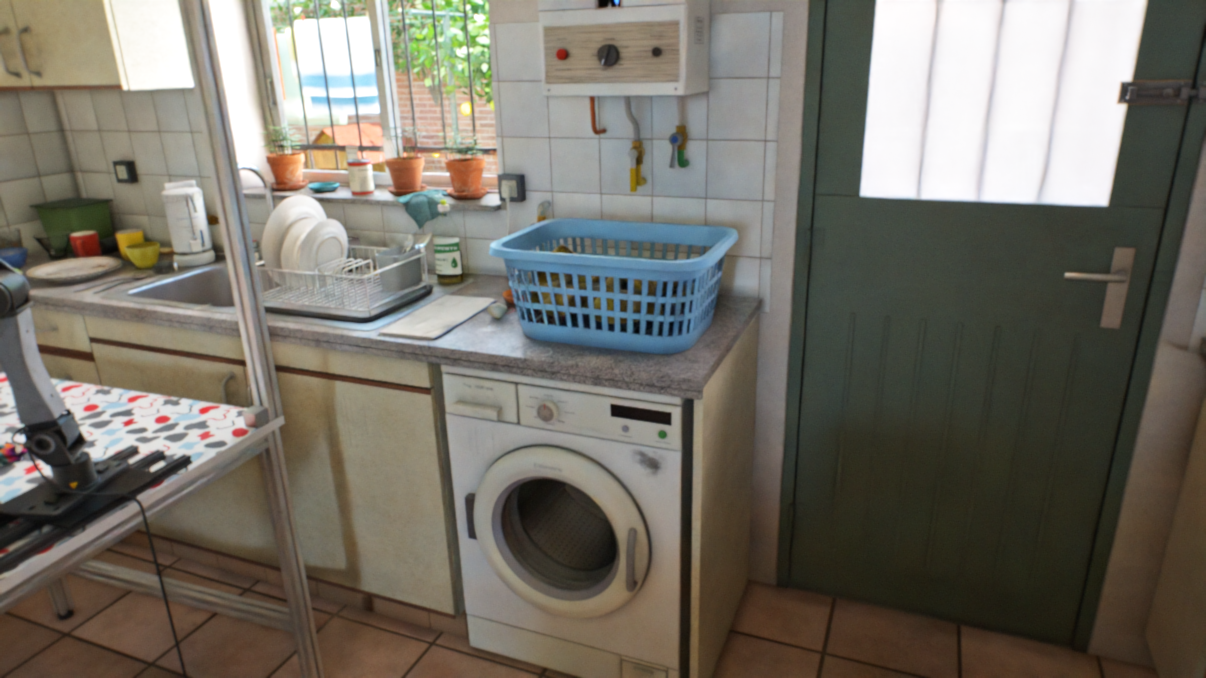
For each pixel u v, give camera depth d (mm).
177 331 2163
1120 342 1822
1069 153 1755
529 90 2163
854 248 1979
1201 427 1776
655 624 1873
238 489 2284
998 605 2141
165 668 2118
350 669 2095
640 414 1695
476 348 1792
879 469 2143
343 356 1961
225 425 1747
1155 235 1728
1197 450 1785
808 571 2329
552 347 1786
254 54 2656
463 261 2426
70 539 1338
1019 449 1984
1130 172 1708
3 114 2710
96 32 2249
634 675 1949
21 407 1346
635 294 1781
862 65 1838
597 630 1949
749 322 1986
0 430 1751
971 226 1861
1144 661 2037
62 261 2571
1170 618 1832
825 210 1975
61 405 1397
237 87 2611
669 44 1760
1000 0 1711
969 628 2186
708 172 2050
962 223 1867
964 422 2016
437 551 2059
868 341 2041
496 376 1810
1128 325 1805
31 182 2818
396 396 1938
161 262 2658
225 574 2500
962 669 2043
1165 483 1880
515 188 2241
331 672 2087
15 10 2340
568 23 1834
